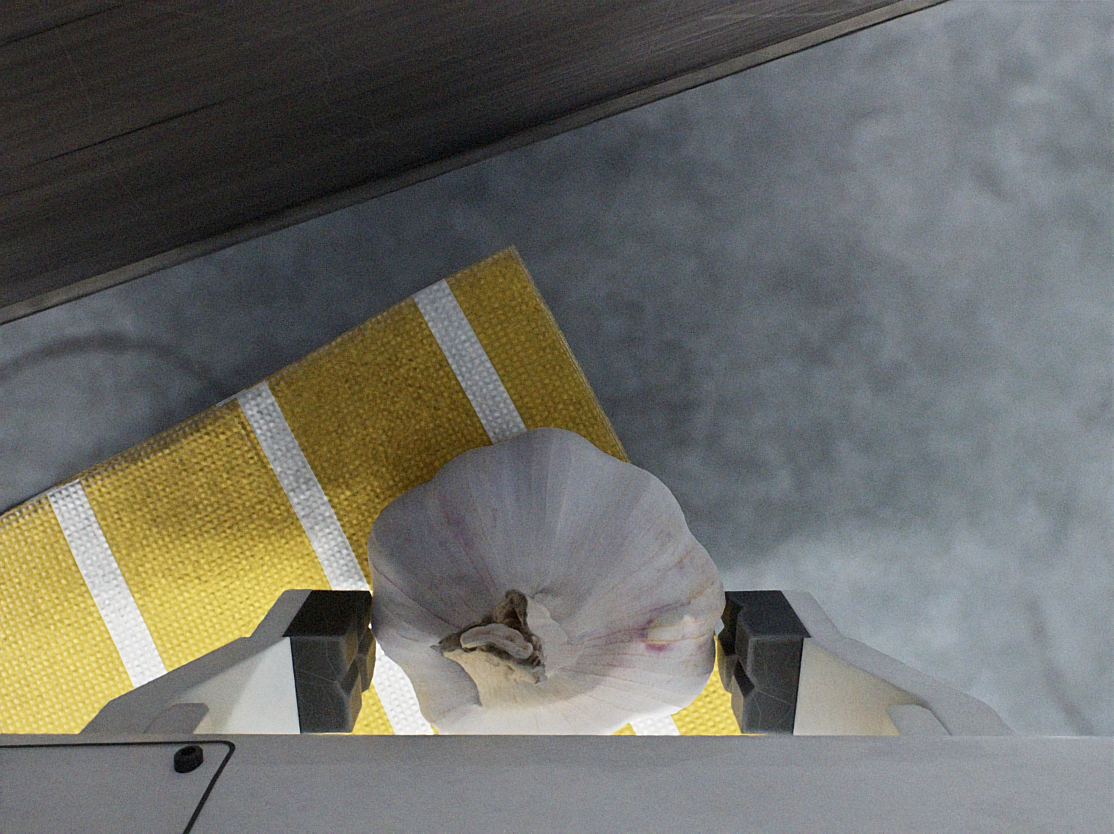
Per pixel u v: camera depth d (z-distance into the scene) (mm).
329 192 147
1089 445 149
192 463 143
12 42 83
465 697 100
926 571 147
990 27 155
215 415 144
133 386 148
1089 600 147
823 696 102
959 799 63
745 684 110
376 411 144
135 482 143
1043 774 66
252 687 100
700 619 106
